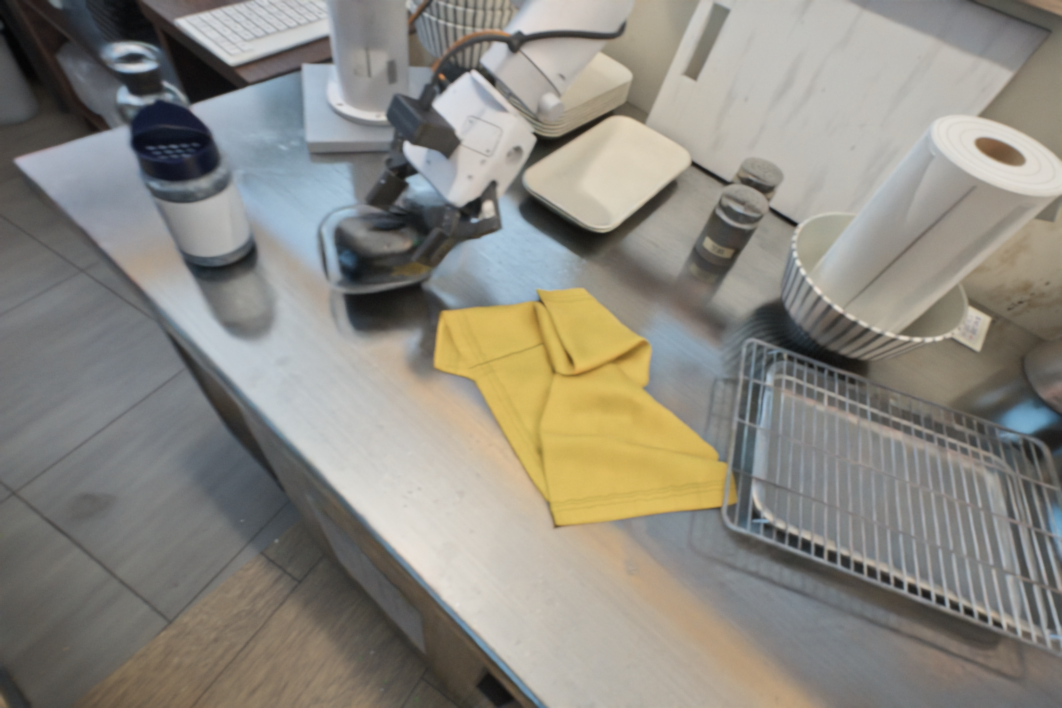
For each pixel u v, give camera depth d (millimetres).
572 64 471
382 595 759
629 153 789
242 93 749
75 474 1195
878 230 510
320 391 504
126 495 1185
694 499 490
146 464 1229
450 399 519
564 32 446
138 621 1056
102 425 1266
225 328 528
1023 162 456
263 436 639
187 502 1195
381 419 497
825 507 470
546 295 598
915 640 452
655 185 746
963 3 576
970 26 580
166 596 1087
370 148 712
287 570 1145
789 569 471
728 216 639
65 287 1467
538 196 680
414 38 907
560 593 432
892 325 561
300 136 714
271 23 838
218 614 1081
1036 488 517
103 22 1233
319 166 685
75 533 1129
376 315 564
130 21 1200
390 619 922
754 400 572
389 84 699
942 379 630
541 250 656
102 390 1315
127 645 1032
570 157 752
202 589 1102
